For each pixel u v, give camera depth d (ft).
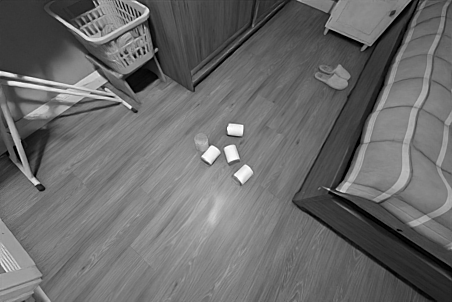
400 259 2.086
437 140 1.552
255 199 3.115
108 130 3.576
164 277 2.571
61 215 2.863
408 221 1.385
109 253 2.668
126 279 2.541
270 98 4.139
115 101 3.665
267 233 2.887
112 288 2.489
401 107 1.791
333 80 4.244
